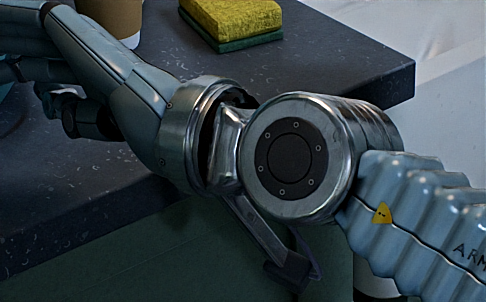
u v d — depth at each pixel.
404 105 1.034
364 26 1.552
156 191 0.878
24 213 0.833
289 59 1.003
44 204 0.841
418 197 0.579
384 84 0.981
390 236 0.585
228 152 0.631
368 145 0.610
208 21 1.015
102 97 0.722
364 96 0.972
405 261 0.583
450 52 1.078
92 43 0.686
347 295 1.127
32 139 0.914
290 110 0.609
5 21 0.729
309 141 0.601
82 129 0.753
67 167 0.879
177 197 0.893
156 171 0.686
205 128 0.644
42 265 0.892
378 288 1.134
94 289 0.944
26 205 0.841
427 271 0.579
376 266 0.589
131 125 0.663
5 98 0.968
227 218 0.990
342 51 1.011
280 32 1.029
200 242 0.994
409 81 0.998
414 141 1.060
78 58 0.686
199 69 0.995
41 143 0.908
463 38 1.513
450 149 1.095
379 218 0.591
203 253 1.001
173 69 0.997
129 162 0.881
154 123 0.656
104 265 0.929
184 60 1.009
